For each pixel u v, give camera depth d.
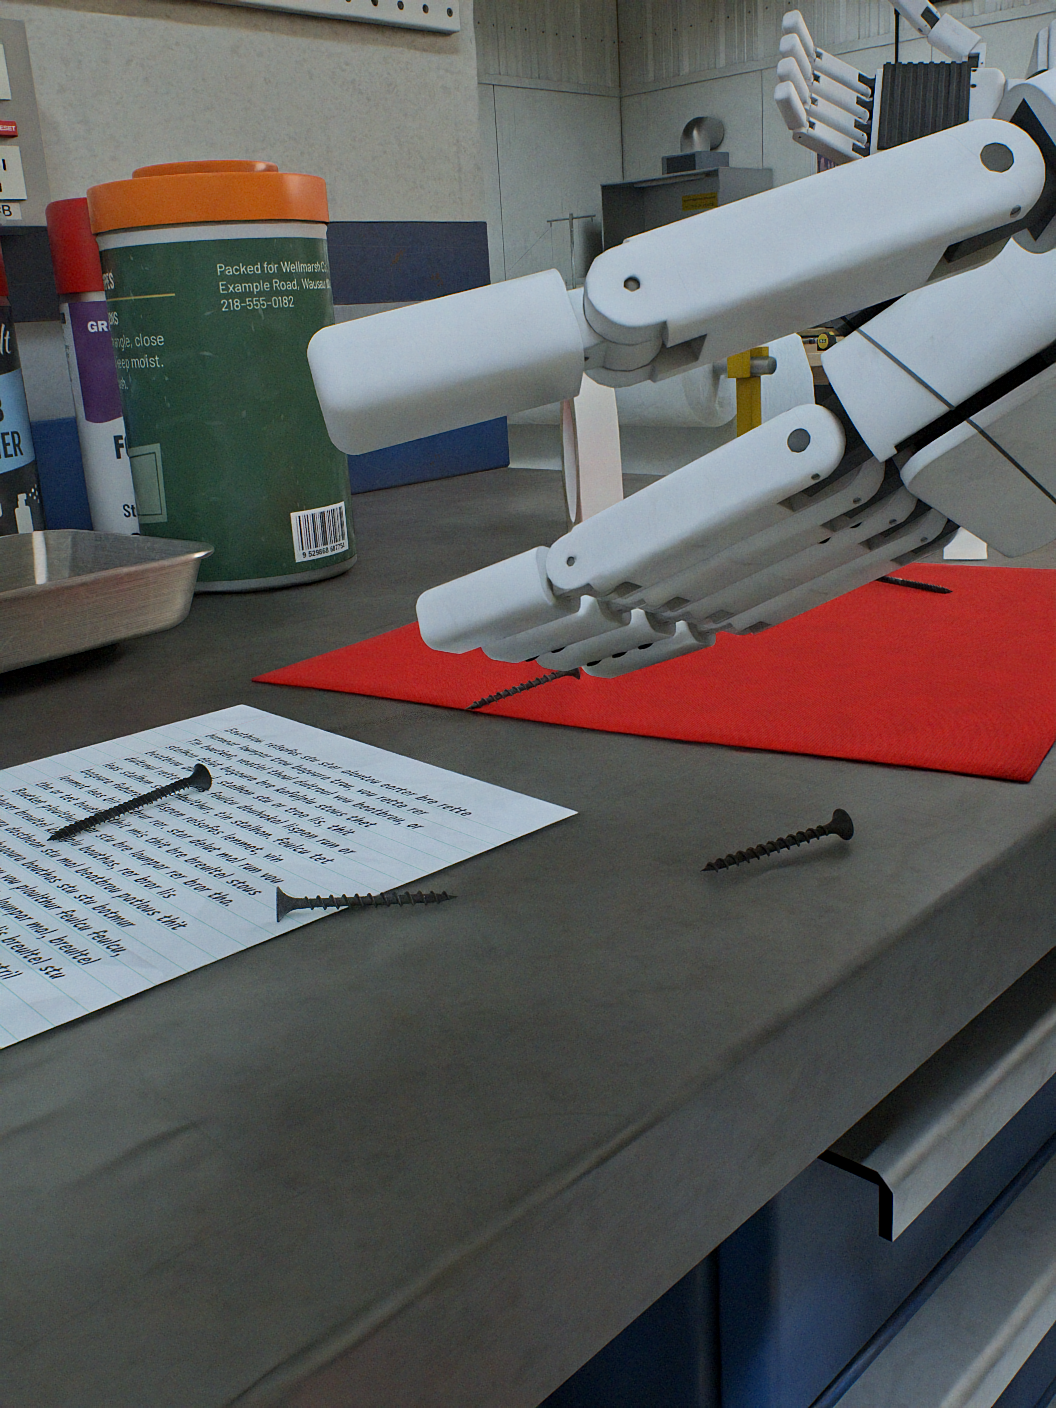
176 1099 0.234
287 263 0.641
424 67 1.041
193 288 0.627
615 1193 0.217
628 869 0.317
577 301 0.150
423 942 0.287
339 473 0.691
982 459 0.207
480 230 1.108
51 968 0.283
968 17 7.783
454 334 0.144
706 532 0.222
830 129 0.880
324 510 0.681
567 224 9.403
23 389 0.717
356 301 1.028
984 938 0.311
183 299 0.628
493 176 8.832
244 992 0.270
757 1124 0.247
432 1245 0.193
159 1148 0.220
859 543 0.253
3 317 0.696
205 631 0.594
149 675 0.524
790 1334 0.327
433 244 1.074
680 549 0.225
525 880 0.315
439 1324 0.190
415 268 1.065
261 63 0.937
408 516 0.897
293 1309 0.182
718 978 0.264
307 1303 0.183
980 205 0.149
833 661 0.479
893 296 0.160
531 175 9.080
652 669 0.483
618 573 0.230
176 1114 0.230
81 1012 0.264
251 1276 0.189
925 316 0.200
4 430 0.701
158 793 0.373
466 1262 0.193
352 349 0.143
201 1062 0.245
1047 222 0.160
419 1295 0.187
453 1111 0.225
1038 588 0.568
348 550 0.705
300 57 0.959
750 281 0.146
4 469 0.704
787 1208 0.316
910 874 0.304
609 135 9.573
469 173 1.090
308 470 0.669
